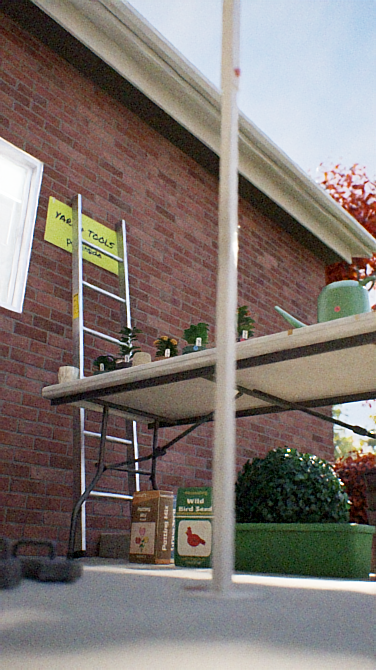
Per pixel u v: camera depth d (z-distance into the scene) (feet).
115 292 12.495
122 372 7.707
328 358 6.726
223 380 3.156
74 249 11.416
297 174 16.835
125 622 1.727
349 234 19.748
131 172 13.718
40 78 12.058
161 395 8.649
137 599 2.490
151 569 5.853
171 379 7.305
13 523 9.589
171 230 14.475
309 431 17.803
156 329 13.288
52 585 3.121
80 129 12.670
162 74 13.454
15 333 10.354
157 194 14.329
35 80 11.940
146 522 7.857
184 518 7.279
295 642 1.469
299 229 19.066
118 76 13.129
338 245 20.153
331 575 5.627
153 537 7.695
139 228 13.532
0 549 9.323
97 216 12.551
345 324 5.742
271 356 6.405
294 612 2.200
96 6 11.700
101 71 13.009
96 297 12.034
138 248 13.378
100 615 1.875
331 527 5.689
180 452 13.092
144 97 13.714
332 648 1.398
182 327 14.038
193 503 7.284
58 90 12.392
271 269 17.983
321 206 18.395
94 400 8.579
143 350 12.811
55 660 1.128
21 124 11.412
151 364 7.387
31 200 11.343
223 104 3.840
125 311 11.815
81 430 9.685
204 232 15.563
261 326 16.860
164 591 3.000
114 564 6.956
